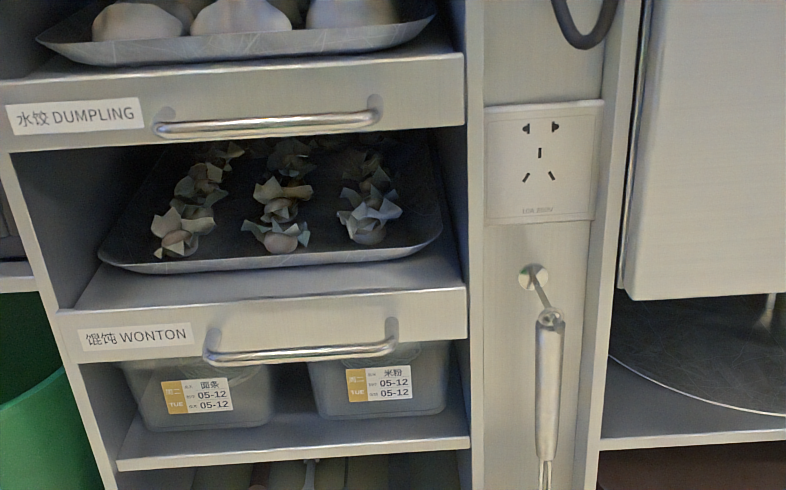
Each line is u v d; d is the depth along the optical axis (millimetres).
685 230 478
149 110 441
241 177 725
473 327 539
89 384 564
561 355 505
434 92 439
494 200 517
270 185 638
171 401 598
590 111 489
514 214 523
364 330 519
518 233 541
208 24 491
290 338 521
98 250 562
